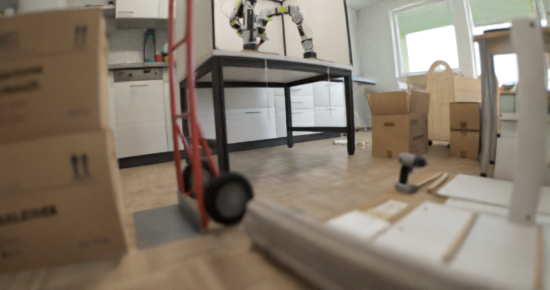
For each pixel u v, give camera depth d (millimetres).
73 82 476
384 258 316
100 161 531
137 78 1872
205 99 2243
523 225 435
